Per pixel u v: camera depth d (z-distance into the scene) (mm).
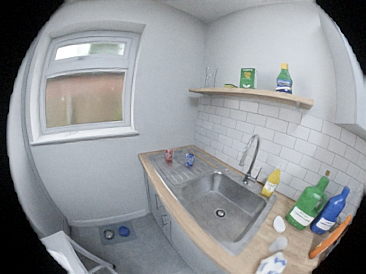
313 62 273
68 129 585
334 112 235
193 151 1106
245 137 761
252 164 620
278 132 561
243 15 523
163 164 822
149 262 545
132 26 565
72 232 413
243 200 621
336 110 215
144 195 1073
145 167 740
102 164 732
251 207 567
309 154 393
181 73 934
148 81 790
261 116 647
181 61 891
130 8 415
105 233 680
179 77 936
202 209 629
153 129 945
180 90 986
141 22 544
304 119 413
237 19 584
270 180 511
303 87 386
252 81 548
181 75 941
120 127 886
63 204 462
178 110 1039
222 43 787
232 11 571
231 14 604
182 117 1090
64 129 556
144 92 801
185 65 928
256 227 333
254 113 687
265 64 553
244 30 583
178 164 850
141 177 997
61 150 470
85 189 648
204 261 347
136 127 847
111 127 854
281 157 549
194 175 732
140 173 980
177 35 767
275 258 118
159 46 727
